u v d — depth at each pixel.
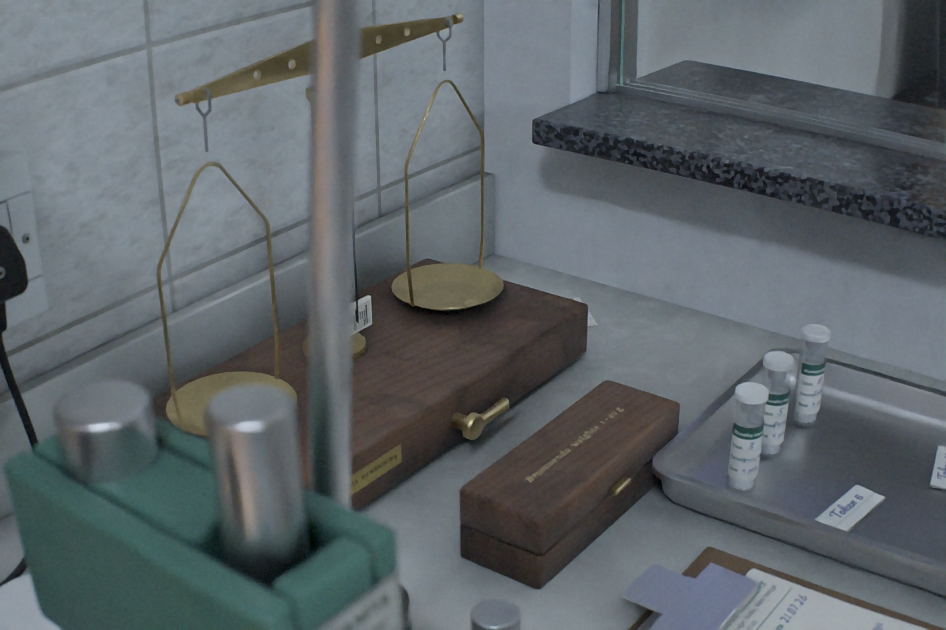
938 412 0.742
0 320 0.573
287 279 0.811
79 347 0.694
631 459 0.659
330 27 0.264
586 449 0.651
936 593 0.592
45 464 0.323
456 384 0.722
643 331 0.879
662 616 0.565
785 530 0.633
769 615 0.576
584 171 0.935
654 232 0.916
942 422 0.741
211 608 0.278
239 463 0.275
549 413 0.774
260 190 0.788
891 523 0.650
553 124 0.869
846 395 0.777
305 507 0.308
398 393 0.712
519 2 0.913
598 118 0.880
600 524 0.648
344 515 0.304
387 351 0.760
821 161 0.796
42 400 0.662
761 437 0.667
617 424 0.675
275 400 0.281
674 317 0.900
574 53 0.907
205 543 0.298
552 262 0.985
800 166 0.785
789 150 0.817
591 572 0.623
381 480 0.676
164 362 0.737
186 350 0.750
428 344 0.769
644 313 0.907
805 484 0.689
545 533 0.598
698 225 0.891
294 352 0.759
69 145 0.651
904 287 0.807
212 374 0.732
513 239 1.000
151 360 0.727
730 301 0.897
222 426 0.272
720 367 0.828
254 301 0.790
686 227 0.898
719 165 0.800
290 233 0.823
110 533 0.297
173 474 0.320
